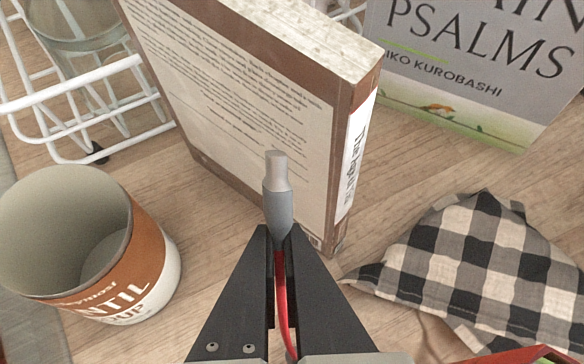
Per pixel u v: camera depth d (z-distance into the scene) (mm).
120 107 331
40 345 333
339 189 227
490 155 381
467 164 379
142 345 333
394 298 328
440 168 378
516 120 347
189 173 384
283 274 153
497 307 325
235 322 107
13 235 276
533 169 375
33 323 339
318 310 110
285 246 142
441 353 324
